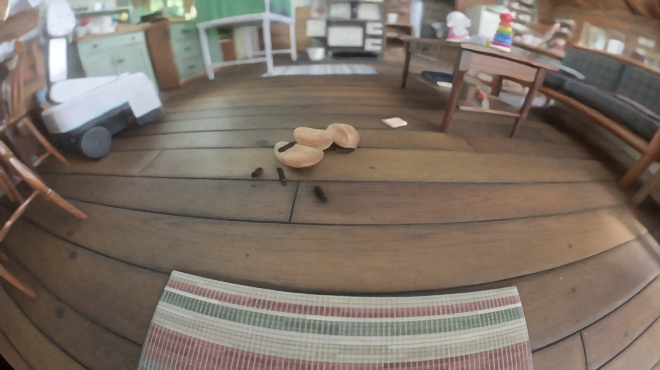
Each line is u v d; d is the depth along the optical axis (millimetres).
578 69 1089
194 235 449
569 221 476
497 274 372
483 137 904
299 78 1805
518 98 1710
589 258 358
